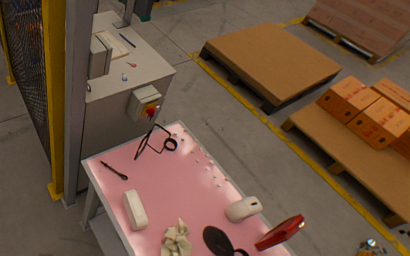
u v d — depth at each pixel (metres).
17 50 1.779
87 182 1.691
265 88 2.277
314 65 2.508
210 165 1.107
